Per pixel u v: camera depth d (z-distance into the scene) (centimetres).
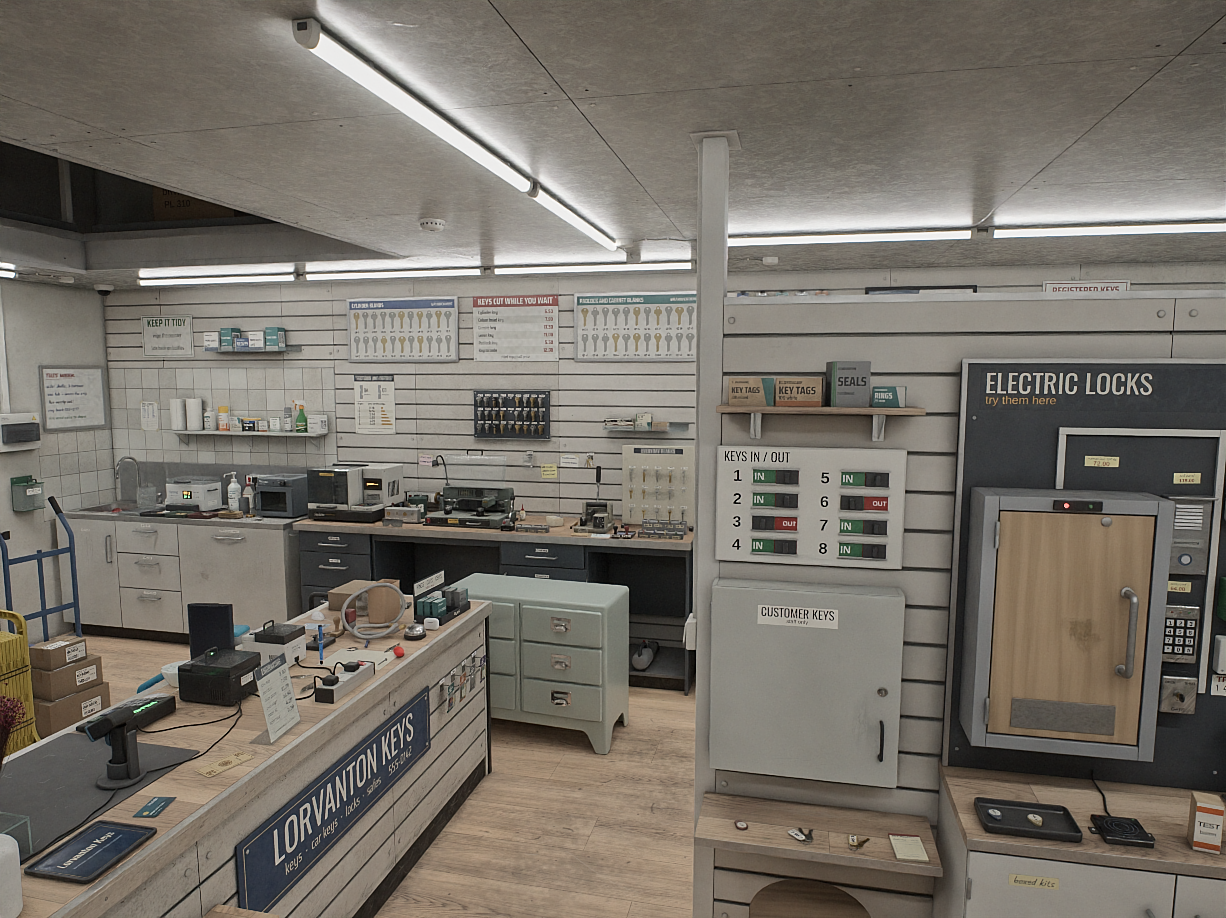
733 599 203.1
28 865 157.0
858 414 202.4
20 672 335.7
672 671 458.1
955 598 196.6
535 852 300.1
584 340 496.4
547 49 149.2
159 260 449.6
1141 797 185.9
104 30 139.8
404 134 202.2
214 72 160.0
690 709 430.0
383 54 151.4
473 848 302.5
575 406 504.1
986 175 241.7
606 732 377.3
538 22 137.7
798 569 209.0
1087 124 191.7
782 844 195.6
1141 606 174.2
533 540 454.8
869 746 199.3
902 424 199.3
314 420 533.4
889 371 198.6
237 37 143.3
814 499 204.5
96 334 569.9
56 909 145.7
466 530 467.7
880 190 262.4
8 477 507.7
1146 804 182.8
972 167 232.5
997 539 178.3
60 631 547.2
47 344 532.2
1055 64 154.8
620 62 155.4
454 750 323.0
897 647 195.2
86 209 560.6
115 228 460.4
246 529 502.4
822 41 145.2
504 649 386.6
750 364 206.1
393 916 263.8
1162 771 190.2
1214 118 185.9
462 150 201.9
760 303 203.8
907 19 135.8
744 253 399.7
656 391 490.5
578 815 325.7
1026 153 217.4
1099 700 178.1
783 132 200.1
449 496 502.4
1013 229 322.0
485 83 166.7
